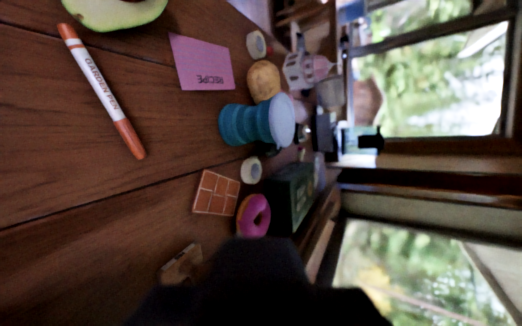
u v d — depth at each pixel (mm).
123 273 204
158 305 57
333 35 1859
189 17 277
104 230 189
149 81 227
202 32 299
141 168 219
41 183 153
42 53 154
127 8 183
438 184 798
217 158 327
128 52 208
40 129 153
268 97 384
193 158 283
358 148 1621
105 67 190
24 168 146
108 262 192
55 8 160
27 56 147
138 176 217
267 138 294
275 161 524
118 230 200
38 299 152
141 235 219
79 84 173
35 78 150
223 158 341
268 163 488
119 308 200
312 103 859
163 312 54
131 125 201
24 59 146
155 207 234
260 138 303
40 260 153
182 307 56
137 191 216
